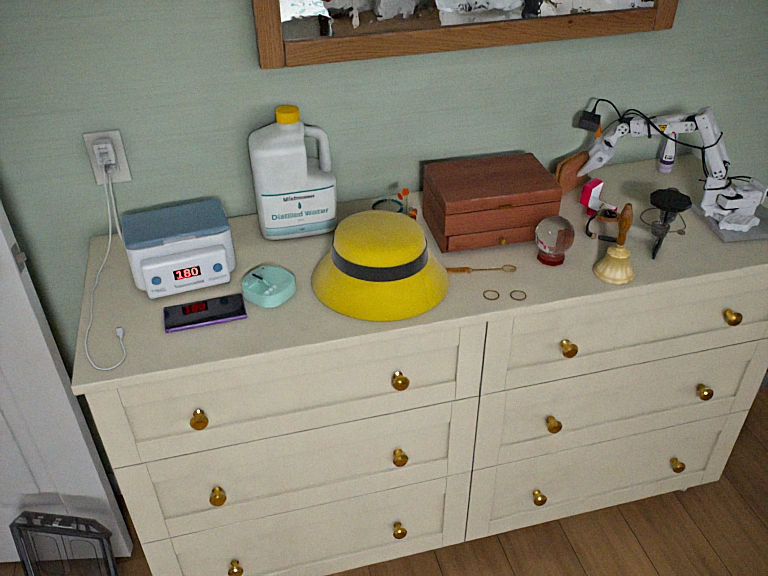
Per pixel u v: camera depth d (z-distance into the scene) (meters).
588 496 1.836
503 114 1.644
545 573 1.840
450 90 1.574
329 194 1.502
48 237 1.537
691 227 1.564
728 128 1.836
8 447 1.605
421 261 1.334
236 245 1.524
